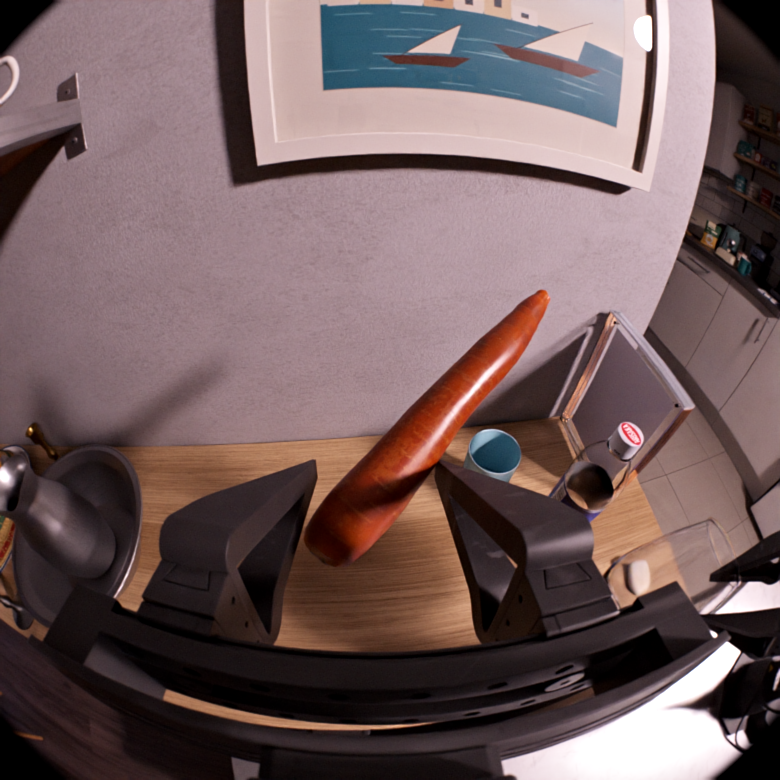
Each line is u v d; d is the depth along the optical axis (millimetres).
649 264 362
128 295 326
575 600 55
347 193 292
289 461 518
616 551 385
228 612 58
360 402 502
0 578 257
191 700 242
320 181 280
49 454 433
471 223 324
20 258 239
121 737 445
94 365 388
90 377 402
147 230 278
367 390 485
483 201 307
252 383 453
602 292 395
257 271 338
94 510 352
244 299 360
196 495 465
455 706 53
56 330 331
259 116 207
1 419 433
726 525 1022
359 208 304
